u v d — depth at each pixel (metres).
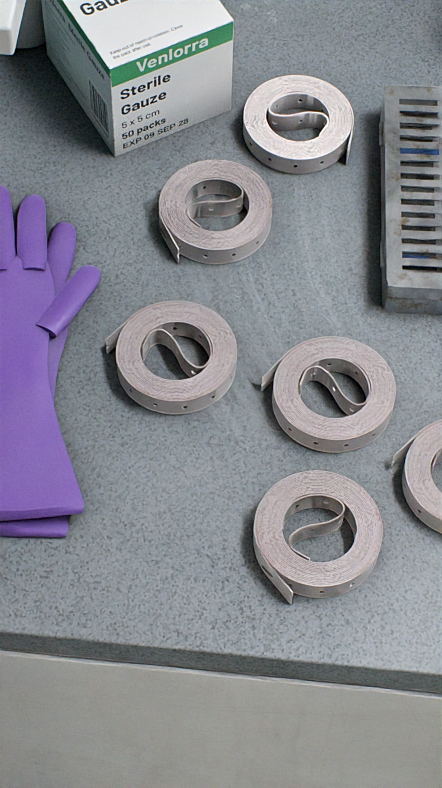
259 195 1.268
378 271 1.255
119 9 1.254
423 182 1.259
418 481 1.135
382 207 1.275
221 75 1.296
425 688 1.103
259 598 1.107
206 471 1.159
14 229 1.271
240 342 1.218
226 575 1.116
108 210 1.283
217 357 1.187
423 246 1.226
